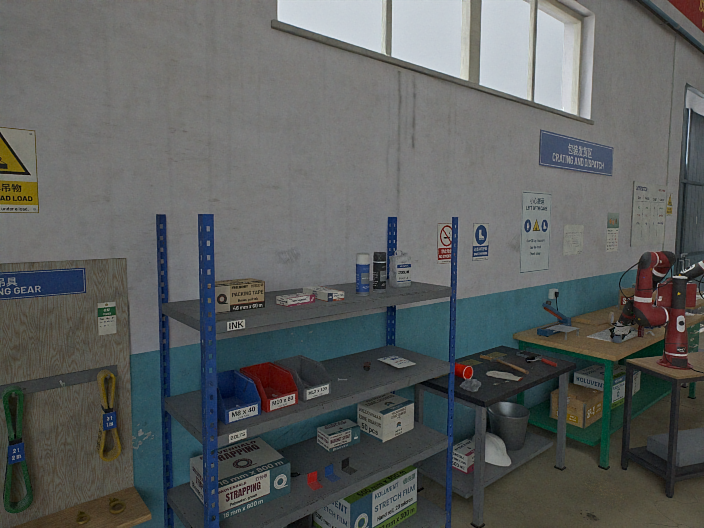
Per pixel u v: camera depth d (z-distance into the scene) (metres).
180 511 1.926
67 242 1.794
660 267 3.241
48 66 1.719
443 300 3.278
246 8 2.199
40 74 1.705
